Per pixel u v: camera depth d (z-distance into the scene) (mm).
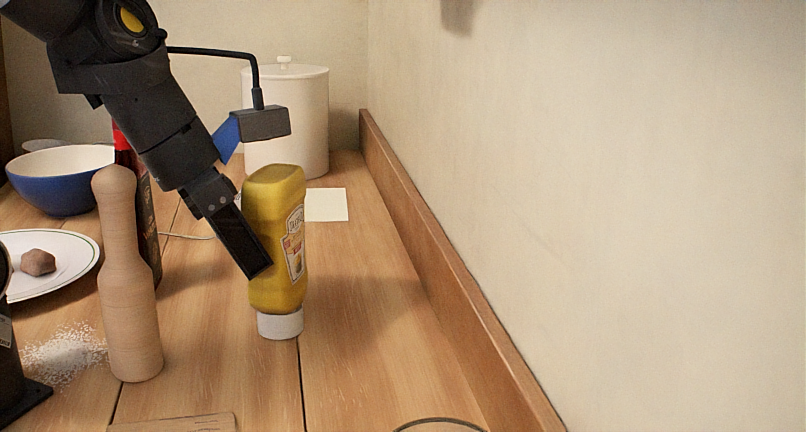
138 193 684
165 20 1152
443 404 562
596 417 380
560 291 427
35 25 490
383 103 1080
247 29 1180
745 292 249
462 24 618
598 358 377
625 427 346
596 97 367
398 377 598
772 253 233
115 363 571
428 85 765
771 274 233
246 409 549
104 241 546
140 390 567
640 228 327
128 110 543
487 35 548
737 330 254
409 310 711
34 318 671
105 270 551
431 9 734
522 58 474
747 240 247
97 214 948
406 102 895
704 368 276
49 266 750
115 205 533
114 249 545
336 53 1218
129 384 574
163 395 562
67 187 885
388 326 680
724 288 262
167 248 844
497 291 554
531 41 456
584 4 373
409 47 860
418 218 765
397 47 941
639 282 330
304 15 1188
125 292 548
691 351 286
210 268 794
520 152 488
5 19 1102
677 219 295
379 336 662
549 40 425
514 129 498
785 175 224
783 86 222
